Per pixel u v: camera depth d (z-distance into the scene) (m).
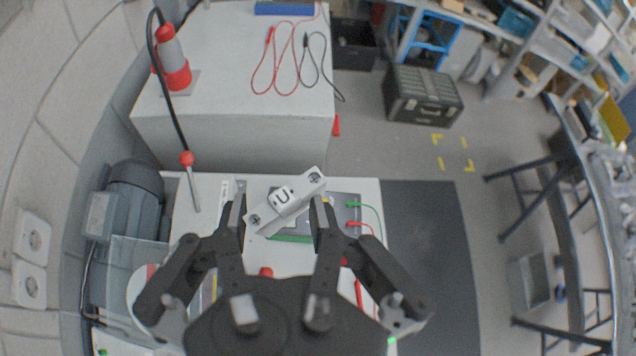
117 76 0.471
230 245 0.117
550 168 2.125
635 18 0.916
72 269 0.293
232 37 0.634
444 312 1.307
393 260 0.126
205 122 0.518
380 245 0.135
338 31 2.255
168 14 0.656
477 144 2.012
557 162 2.145
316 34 0.694
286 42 0.652
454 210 1.655
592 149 1.001
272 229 0.174
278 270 0.472
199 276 0.116
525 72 2.315
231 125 0.540
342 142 1.752
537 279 1.431
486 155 1.975
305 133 0.592
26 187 0.180
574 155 0.991
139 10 0.479
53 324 0.171
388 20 2.216
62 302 0.226
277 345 0.077
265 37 0.651
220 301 0.089
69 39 0.241
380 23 2.413
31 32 0.118
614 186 0.853
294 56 0.621
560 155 1.115
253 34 0.652
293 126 0.565
